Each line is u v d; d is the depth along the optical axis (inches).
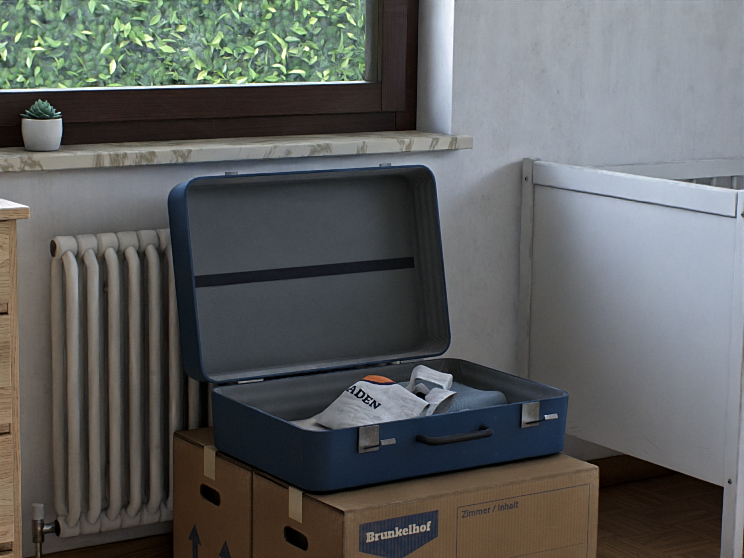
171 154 151.02
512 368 176.83
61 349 147.89
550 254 171.01
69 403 146.05
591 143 178.14
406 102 172.18
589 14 175.64
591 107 177.47
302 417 150.05
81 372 149.17
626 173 162.09
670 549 165.31
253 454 139.38
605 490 183.85
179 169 153.85
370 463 134.72
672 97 183.04
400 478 136.57
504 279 174.68
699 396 155.70
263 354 152.18
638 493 182.96
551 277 171.16
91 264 145.26
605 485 185.11
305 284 154.74
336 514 130.37
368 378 143.70
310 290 154.98
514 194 173.84
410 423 136.03
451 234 170.45
